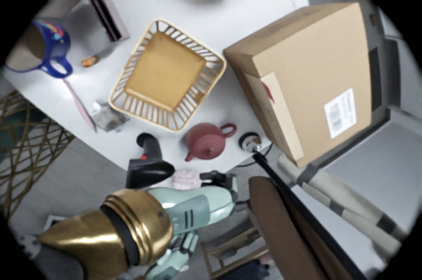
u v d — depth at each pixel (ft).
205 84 1.347
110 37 0.737
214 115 1.502
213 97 1.417
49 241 0.294
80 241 0.320
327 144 1.338
